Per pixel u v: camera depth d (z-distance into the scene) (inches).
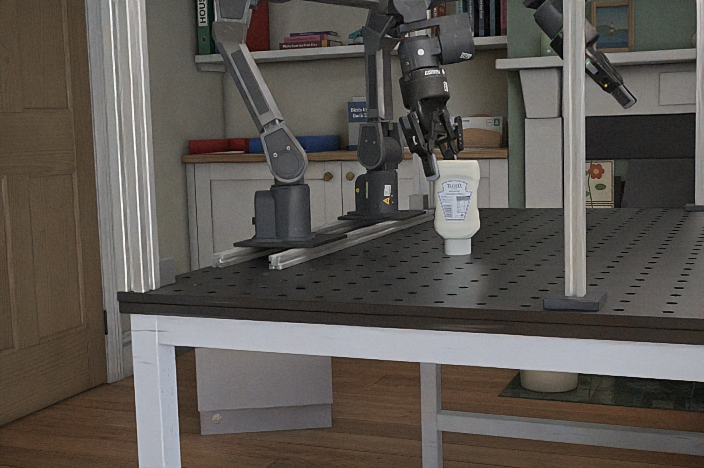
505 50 152.78
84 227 136.85
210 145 165.89
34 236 127.91
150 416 50.20
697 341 39.00
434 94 59.08
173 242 158.08
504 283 48.55
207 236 161.01
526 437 90.10
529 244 63.35
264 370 113.85
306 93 166.42
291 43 158.35
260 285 50.25
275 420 117.70
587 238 65.54
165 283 50.99
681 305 41.56
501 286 47.70
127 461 108.40
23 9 125.38
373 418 121.47
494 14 145.91
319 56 158.01
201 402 113.52
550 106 133.87
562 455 106.07
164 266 50.88
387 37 74.18
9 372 123.36
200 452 110.68
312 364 114.34
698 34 80.46
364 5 59.75
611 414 120.17
